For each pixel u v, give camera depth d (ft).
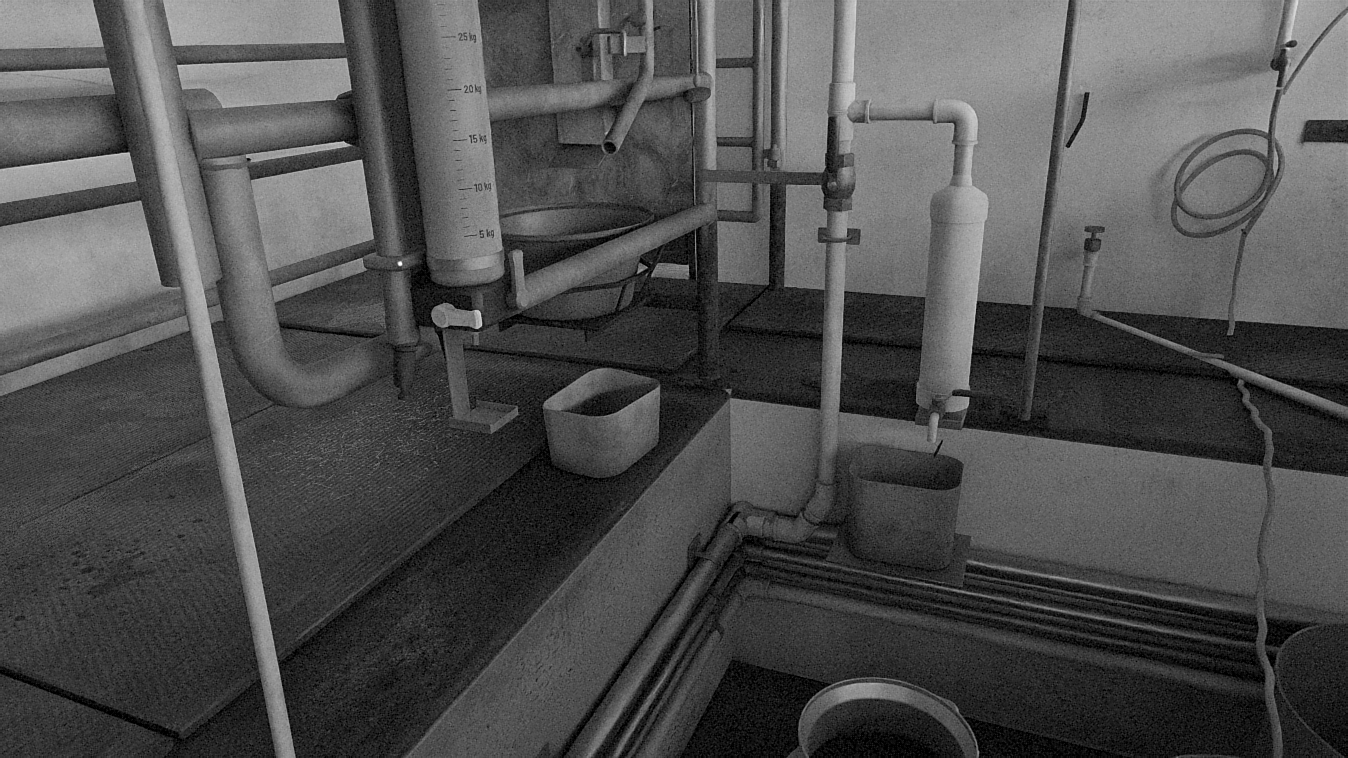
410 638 3.881
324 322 8.291
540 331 7.814
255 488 5.149
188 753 3.281
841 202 5.497
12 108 2.129
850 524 5.929
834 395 5.987
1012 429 5.813
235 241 2.565
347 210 9.974
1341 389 6.159
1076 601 6.035
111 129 2.329
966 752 3.939
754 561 6.849
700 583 5.855
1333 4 6.582
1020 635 6.088
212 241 2.481
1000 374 6.637
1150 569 5.761
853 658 6.916
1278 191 7.111
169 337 8.080
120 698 3.489
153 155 2.201
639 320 8.028
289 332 8.028
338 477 5.248
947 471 6.026
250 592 2.525
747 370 6.892
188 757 3.262
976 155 7.906
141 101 2.168
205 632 3.872
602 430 5.107
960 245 5.237
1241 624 5.558
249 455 5.578
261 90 8.713
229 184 2.514
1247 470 5.327
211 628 3.898
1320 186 6.991
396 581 4.302
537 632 4.177
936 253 5.337
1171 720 6.058
